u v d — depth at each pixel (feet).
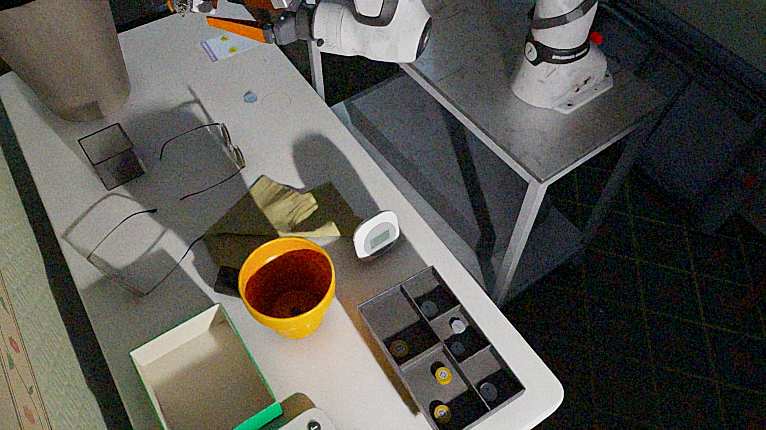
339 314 3.205
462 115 4.084
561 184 6.831
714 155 6.096
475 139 5.809
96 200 3.633
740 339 5.740
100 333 3.129
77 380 2.904
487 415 2.725
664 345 5.697
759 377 5.522
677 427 5.250
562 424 5.256
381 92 6.181
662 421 5.279
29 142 3.902
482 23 4.569
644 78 6.489
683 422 5.276
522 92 4.053
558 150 3.820
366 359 3.059
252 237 3.481
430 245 3.466
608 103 4.074
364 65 7.985
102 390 3.290
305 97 4.171
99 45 3.689
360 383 2.986
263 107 4.110
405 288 3.084
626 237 6.415
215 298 3.254
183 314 3.196
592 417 5.294
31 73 3.565
